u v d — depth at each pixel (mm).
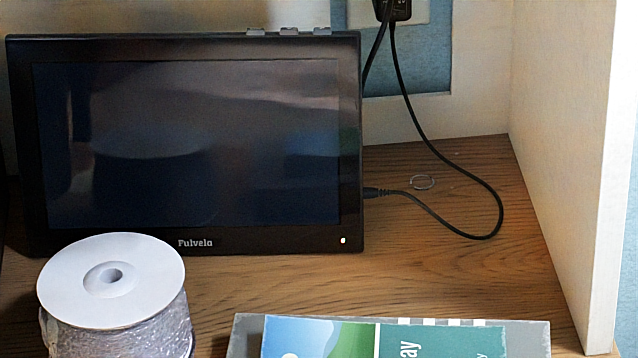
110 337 978
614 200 997
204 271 1125
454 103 1272
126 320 979
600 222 1005
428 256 1153
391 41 1225
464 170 1242
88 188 1106
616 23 925
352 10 1228
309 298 1105
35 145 1091
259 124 1101
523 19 1198
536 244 1172
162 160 1104
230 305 1094
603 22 950
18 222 1162
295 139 1108
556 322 1096
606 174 984
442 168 1252
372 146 1274
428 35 1263
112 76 1076
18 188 1199
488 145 1283
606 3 940
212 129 1099
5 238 1145
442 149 1275
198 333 1067
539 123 1165
